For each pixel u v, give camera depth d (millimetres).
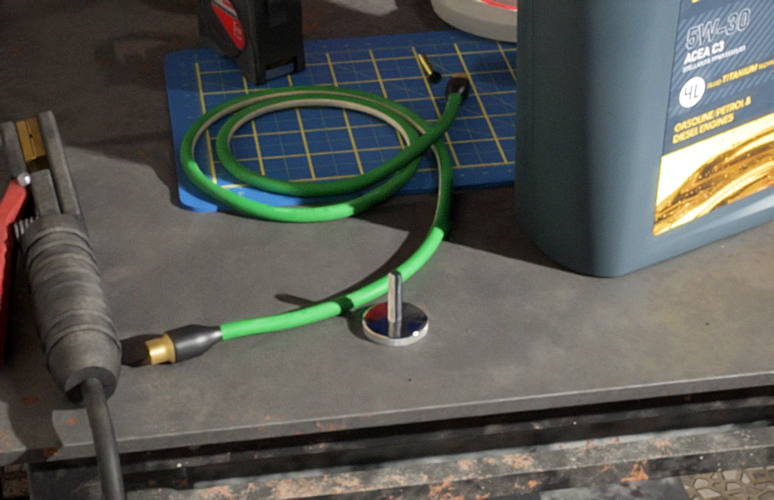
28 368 756
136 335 776
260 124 932
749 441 885
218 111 932
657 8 732
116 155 910
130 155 910
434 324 784
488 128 929
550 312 792
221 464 855
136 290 806
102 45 1018
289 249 835
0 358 751
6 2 1067
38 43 1020
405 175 876
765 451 885
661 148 782
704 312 792
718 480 1987
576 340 774
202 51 1005
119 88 973
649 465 877
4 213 818
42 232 789
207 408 733
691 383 751
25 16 1050
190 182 882
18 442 714
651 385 748
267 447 776
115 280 813
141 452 766
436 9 1046
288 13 958
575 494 1615
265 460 859
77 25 1040
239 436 725
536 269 821
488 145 914
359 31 1034
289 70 979
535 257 830
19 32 1032
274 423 725
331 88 952
